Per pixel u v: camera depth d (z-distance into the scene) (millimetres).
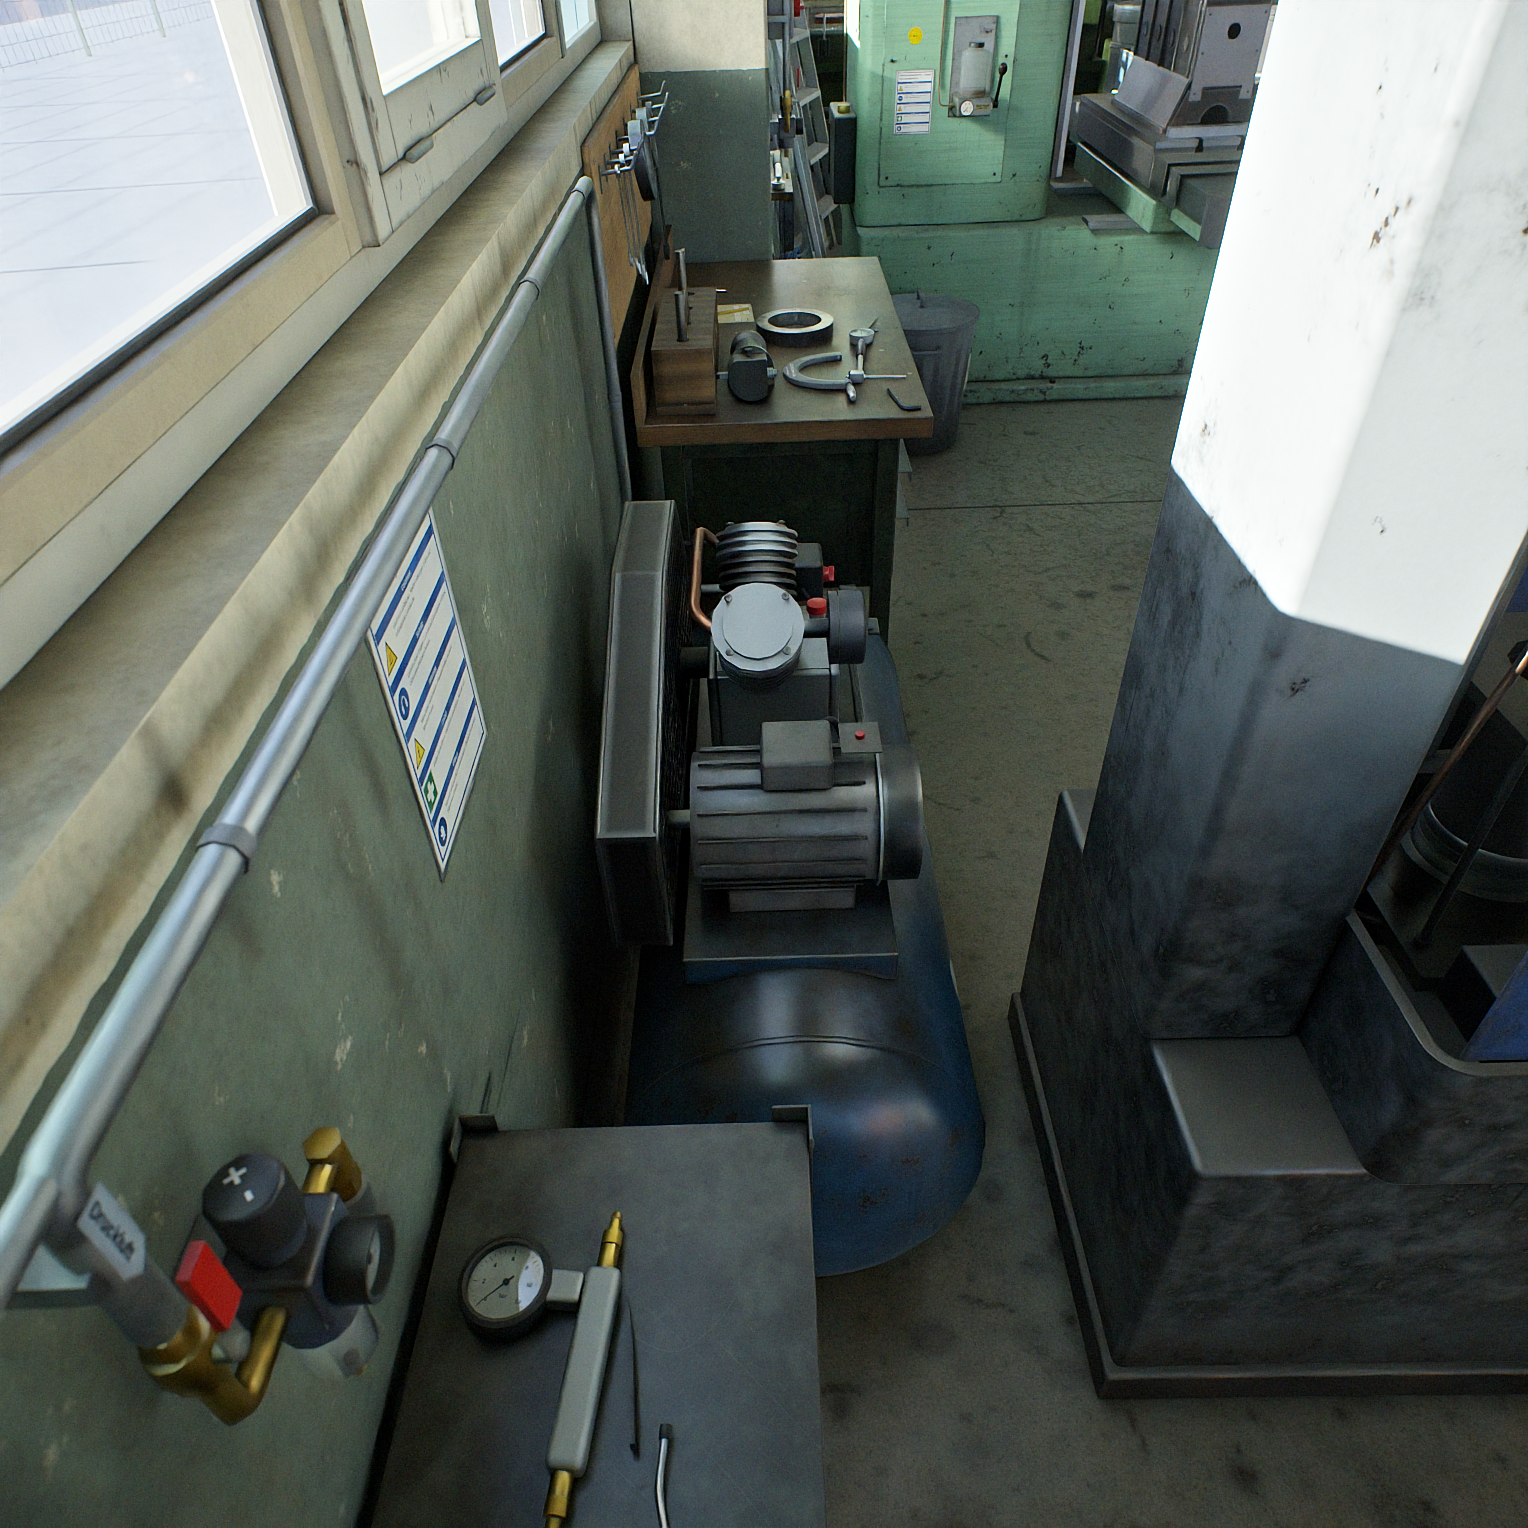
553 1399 797
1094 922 1512
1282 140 896
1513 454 831
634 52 2797
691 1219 900
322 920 715
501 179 1480
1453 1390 1533
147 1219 513
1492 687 1138
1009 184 4118
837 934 1391
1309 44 851
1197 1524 1436
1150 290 4287
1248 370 966
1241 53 3802
